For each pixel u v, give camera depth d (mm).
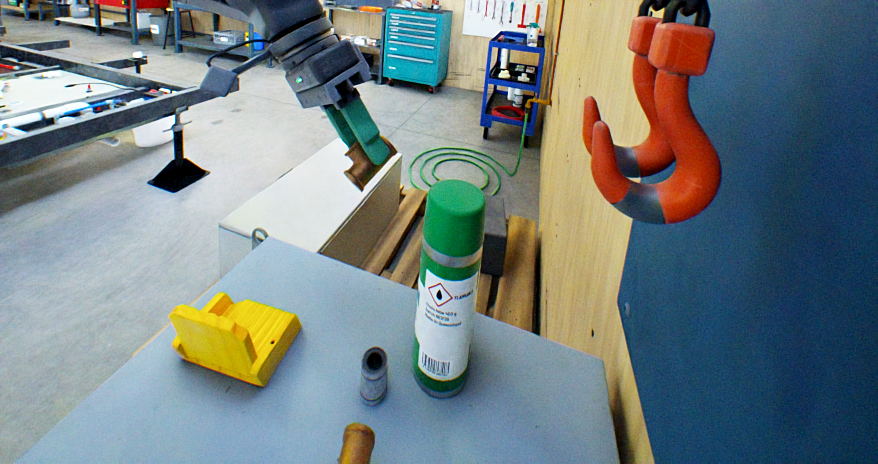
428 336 354
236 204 1939
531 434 336
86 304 1317
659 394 267
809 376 142
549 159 1821
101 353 1159
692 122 169
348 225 1260
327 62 319
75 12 6194
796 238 158
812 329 144
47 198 1861
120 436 310
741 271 192
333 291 470
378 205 1511
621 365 396
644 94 217
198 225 1760
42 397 1033
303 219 1211
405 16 3995
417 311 369
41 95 2051
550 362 403
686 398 229
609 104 625
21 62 2544
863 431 119
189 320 334
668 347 262
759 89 197
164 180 2084
